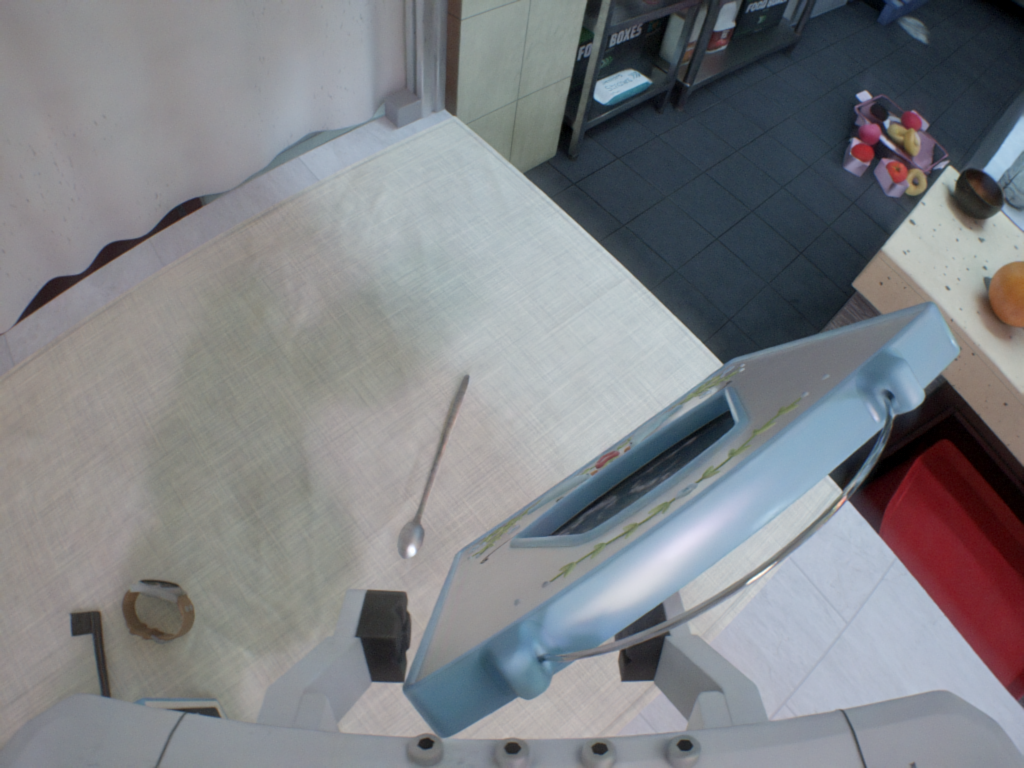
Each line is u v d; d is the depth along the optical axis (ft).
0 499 1.793
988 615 2.586
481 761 0.319
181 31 1.779
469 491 1.999
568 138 6.124
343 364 2.162
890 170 6.242
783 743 0.315
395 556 1.882
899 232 2.091
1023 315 1.803
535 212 2.558
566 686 1.749
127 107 1.909
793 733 0.321
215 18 1.840
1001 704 1.768
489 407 2.139
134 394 2.031
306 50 2.295
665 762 0.313
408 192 2.550
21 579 1.686
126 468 1.909
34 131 1.709
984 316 1.958
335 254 2.373
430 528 1.933
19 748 0.288
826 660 1.831
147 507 1.860
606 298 2.391
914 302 2.044
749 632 1.863
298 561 1.843
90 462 1.901
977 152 2.515
